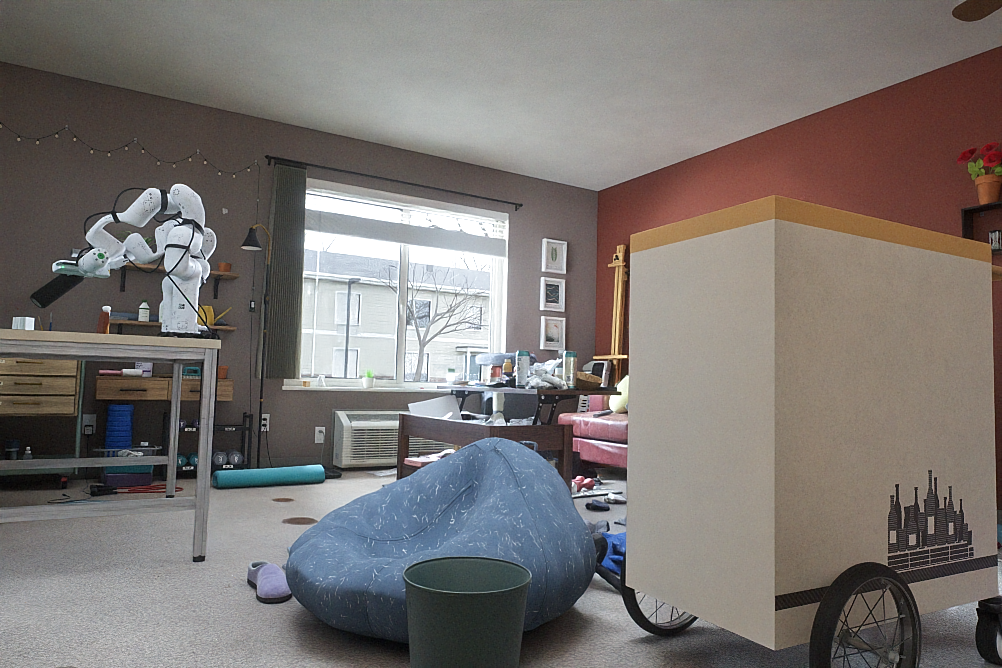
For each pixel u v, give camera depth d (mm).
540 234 5828
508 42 3521
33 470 3555
